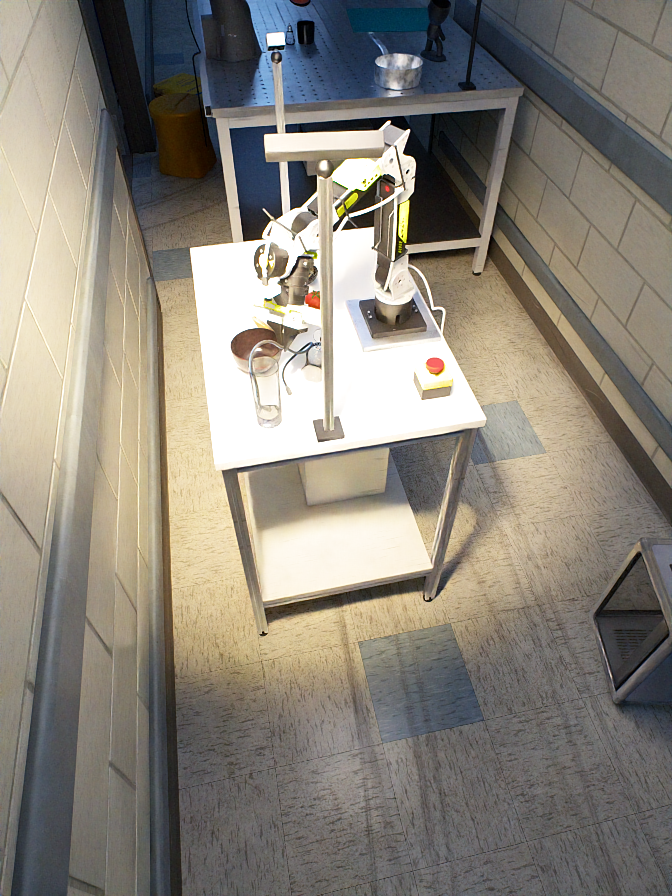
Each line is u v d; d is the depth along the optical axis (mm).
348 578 1821
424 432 1345
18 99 1220
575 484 2343
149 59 4722
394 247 1345
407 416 1362
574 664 1884
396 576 1836
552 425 2547
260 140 3820
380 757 1709
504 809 1627
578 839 1582
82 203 1660
